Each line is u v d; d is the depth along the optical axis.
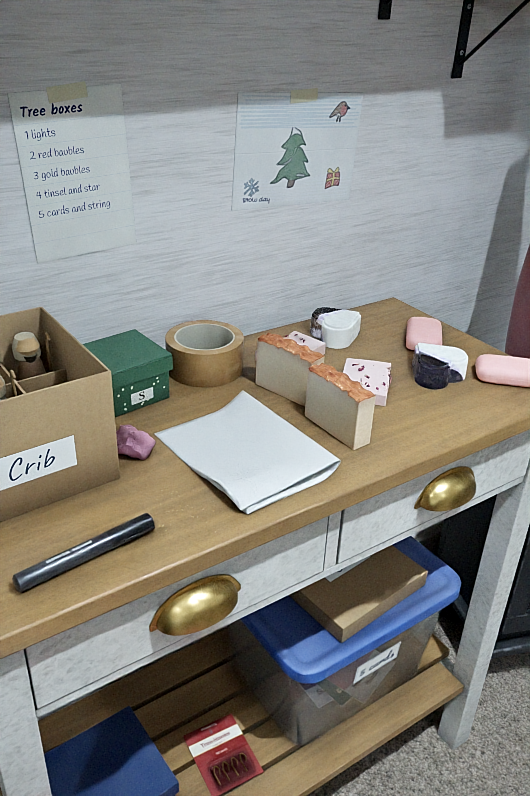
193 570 0.668
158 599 0.686
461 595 1.483
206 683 1.221
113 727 1.028
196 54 0.859
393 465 0.793
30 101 0.778
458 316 1.374
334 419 0.827
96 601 0.616
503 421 0.879
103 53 0.800
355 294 1.191
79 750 0.997
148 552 0.663
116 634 0.675
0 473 0.668
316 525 0.776
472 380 0.966
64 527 0.689
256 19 0.881
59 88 0.789
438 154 1.154
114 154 0.855
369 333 1.081
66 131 0.813
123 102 0.836
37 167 0.813
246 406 0.864
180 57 0.850
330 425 0.837
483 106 1.162
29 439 0.670
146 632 0.698
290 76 0.942
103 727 1.028
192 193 0.938
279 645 1.022
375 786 1.253
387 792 1.245
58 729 1.141
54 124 0.803
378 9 0.972
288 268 1.086
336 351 1.027
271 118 0.952
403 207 1.163
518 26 1.127
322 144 1.017
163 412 0.872
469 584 1.444
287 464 0.755
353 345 1.045
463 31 1.064
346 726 1.161
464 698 1.246
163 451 0.802
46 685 0.654
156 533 0.686
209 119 0.905
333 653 1.013
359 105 1.022
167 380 0.886
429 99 1.092
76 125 0.816
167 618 0.690
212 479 0.742
